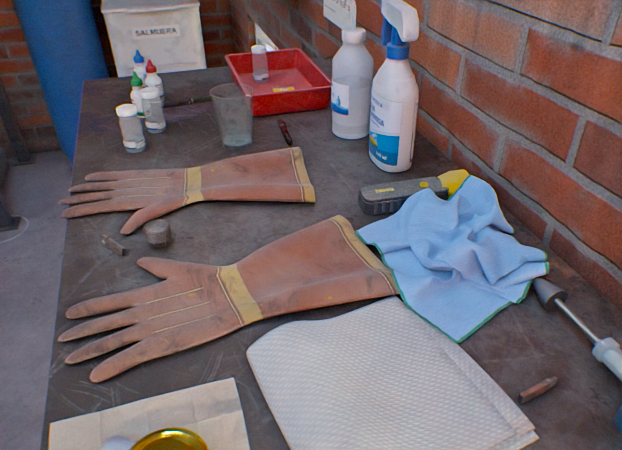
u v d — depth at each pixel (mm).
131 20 2255
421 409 473
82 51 2308
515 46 677
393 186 760
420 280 595
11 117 2640
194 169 832
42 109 2763
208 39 2836
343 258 656
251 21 2378
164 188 794
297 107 1038
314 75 1134
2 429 1486
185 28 2342
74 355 523
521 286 601
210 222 731
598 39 551
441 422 462
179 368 522
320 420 435
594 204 599
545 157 662
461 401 480
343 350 509
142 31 2292
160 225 673
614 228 578
